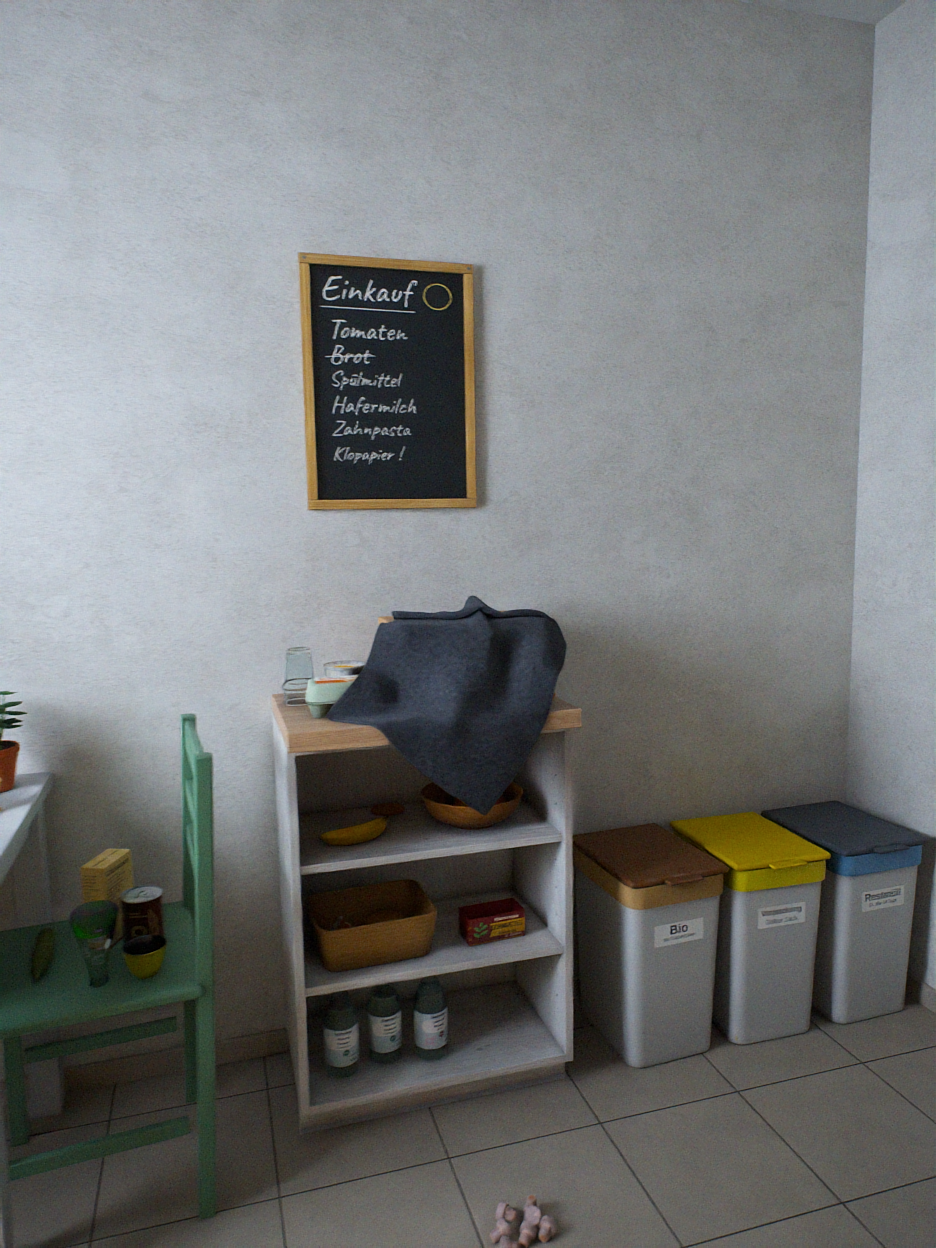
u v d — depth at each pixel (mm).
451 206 2009
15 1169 1480
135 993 1532
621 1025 2047
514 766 1761
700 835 2212
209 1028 1570
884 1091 1930
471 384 2052
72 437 1837
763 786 2434
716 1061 2046
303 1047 1761
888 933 2183
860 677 2439
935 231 2119
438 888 2164
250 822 2034
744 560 2336
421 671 1796
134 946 1612
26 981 1580
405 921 1842
